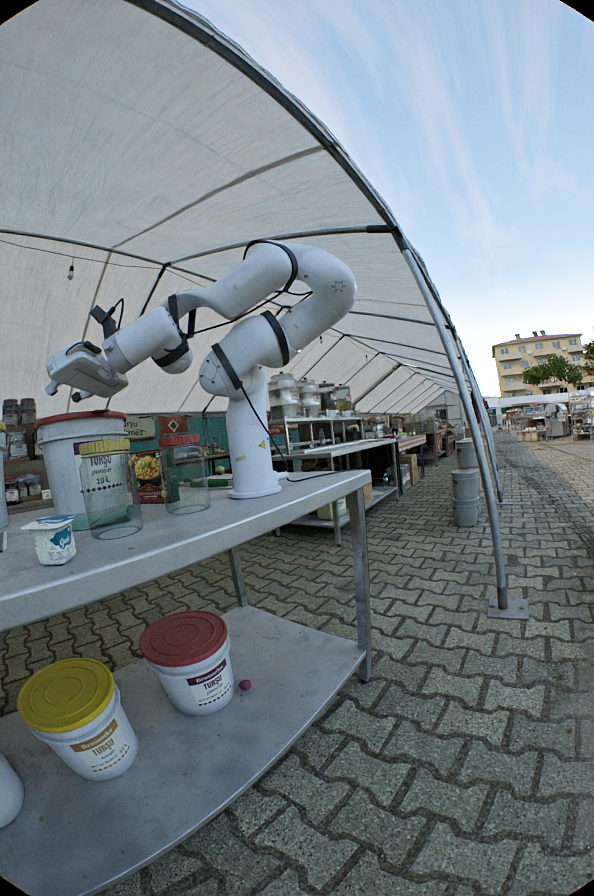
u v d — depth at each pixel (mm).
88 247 1902
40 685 383
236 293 469
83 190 933
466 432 10371
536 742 396
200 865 210
